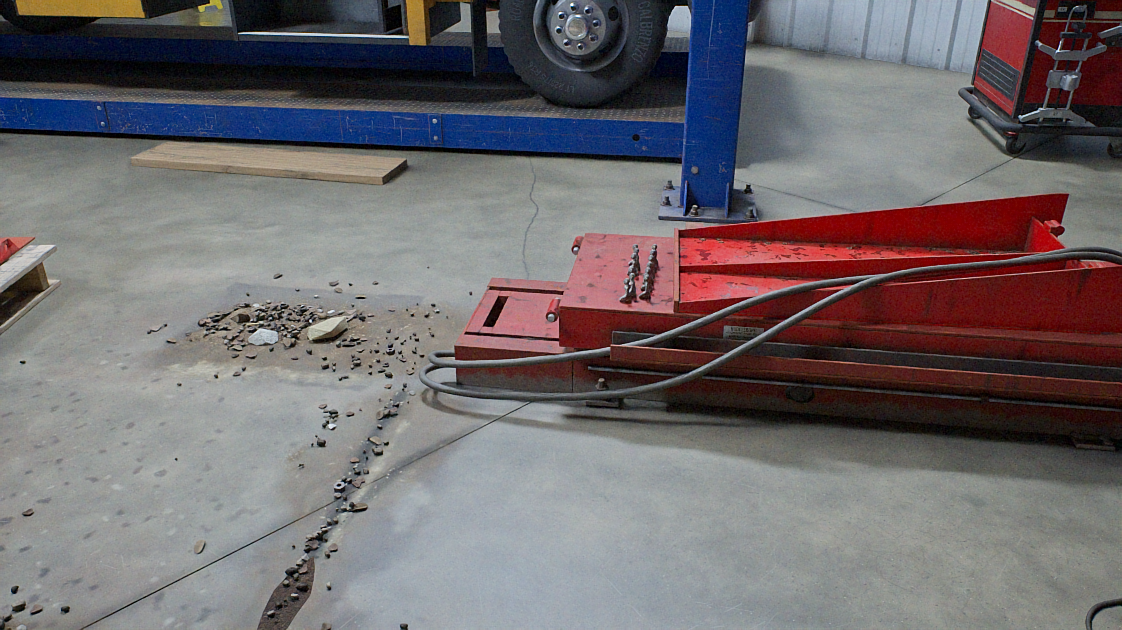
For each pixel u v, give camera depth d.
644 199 3.521
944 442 2.004
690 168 3.311
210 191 3.622
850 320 1.979
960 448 1.983
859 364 1.931
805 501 1.816
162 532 1.734
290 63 5.868
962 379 1.907
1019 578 1.616
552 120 3.953
